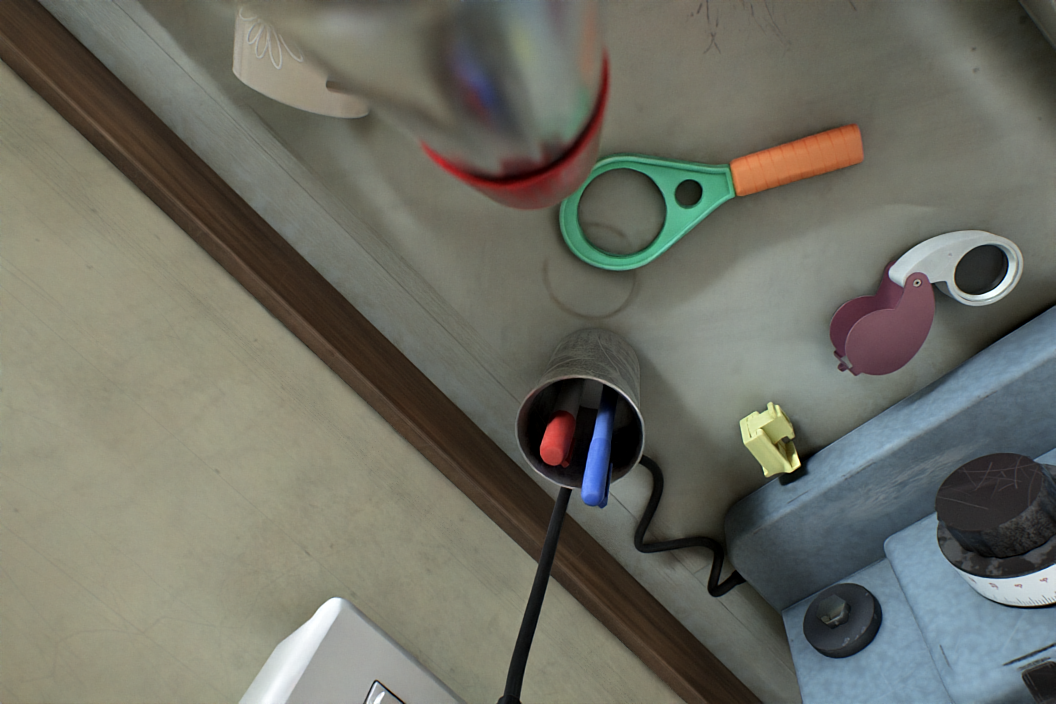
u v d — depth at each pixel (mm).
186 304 336
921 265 324
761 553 385
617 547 455
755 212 350
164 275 337
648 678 425
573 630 400
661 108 338
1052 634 260
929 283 322
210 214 371
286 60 297
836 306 361
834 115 325
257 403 330
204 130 391
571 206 357
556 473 350
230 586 261
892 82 314
